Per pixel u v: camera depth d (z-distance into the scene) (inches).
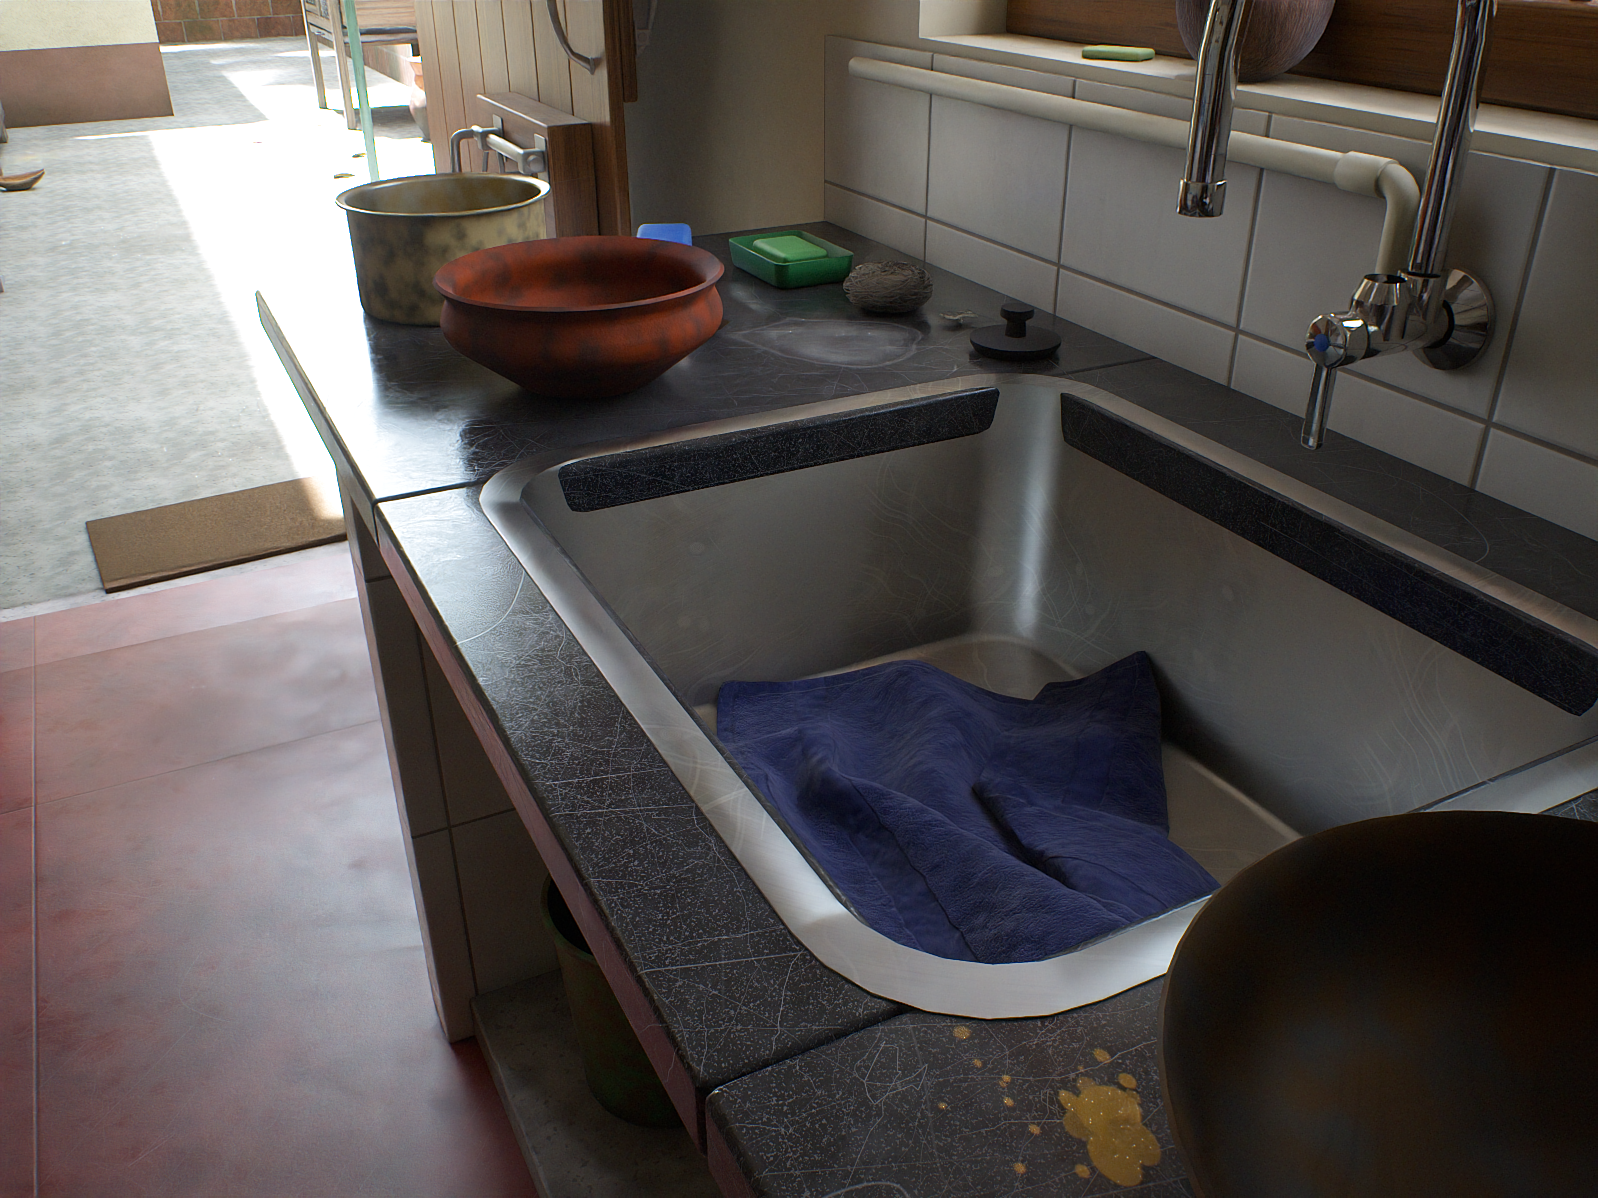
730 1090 15.04
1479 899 15.34
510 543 27.61
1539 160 27.24
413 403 35.31
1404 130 29.93
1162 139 35.15
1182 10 34.79
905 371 37.44
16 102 299.48
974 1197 13.79
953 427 36.20
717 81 61.76
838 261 45.33
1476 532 27.98
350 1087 57.69
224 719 83.51
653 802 19.82
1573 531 28.01
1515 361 28.36
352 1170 53.90
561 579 26.15
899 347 39.40
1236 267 34.96
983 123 43.47
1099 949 16.97
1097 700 34.15
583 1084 54.87
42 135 291.32
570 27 57.55
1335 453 31.92
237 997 62.42
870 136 49.96
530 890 58.15
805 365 37.95
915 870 29.06
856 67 48.07
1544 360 27.75
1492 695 25.69
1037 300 43.00
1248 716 31.75
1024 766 32.71
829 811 30.98
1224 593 31.79
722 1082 15.28
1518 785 20.00
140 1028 60.70
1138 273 38.42
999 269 44.49
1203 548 32.17
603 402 35.29
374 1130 55.67
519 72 65.62
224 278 179.75
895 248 50.15
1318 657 29.49
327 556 104.01
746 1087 15.08
